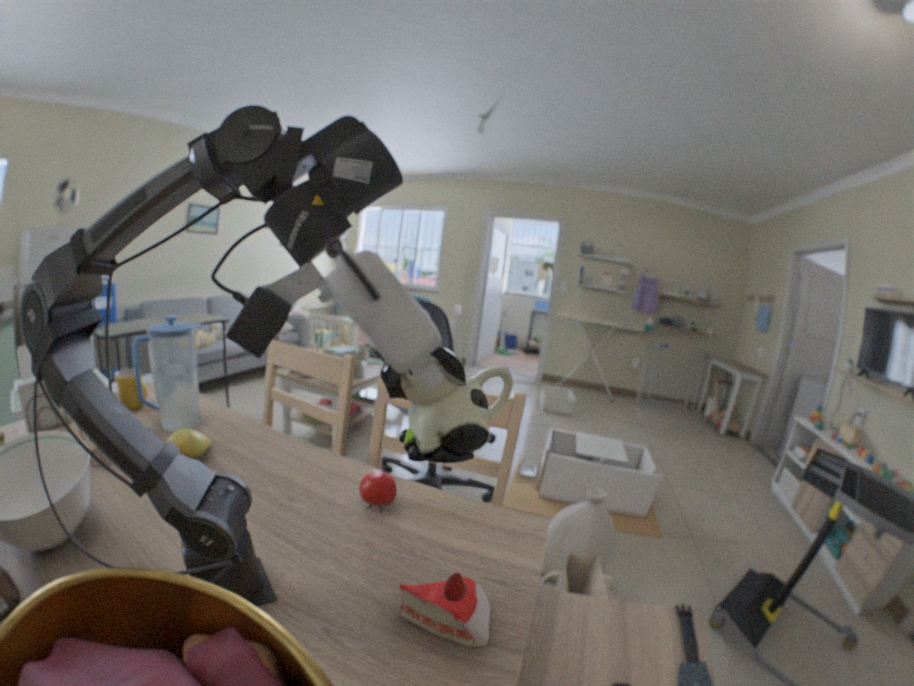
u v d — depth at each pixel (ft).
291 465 1.974
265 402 3.864
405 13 3.841
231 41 3.868
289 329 10.854
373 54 5.181
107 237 0.587
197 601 0.493
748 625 2.100
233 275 10.829
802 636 1.630
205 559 0.851
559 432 6.703
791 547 3.568
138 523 1.103
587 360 13.309
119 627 0.371
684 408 11.800
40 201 3.410
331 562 1.282
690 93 4.369
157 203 0.628
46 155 3.012
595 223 12.204
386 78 6.201
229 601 0.484
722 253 10.536
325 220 0.745
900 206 1.789
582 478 5.499
